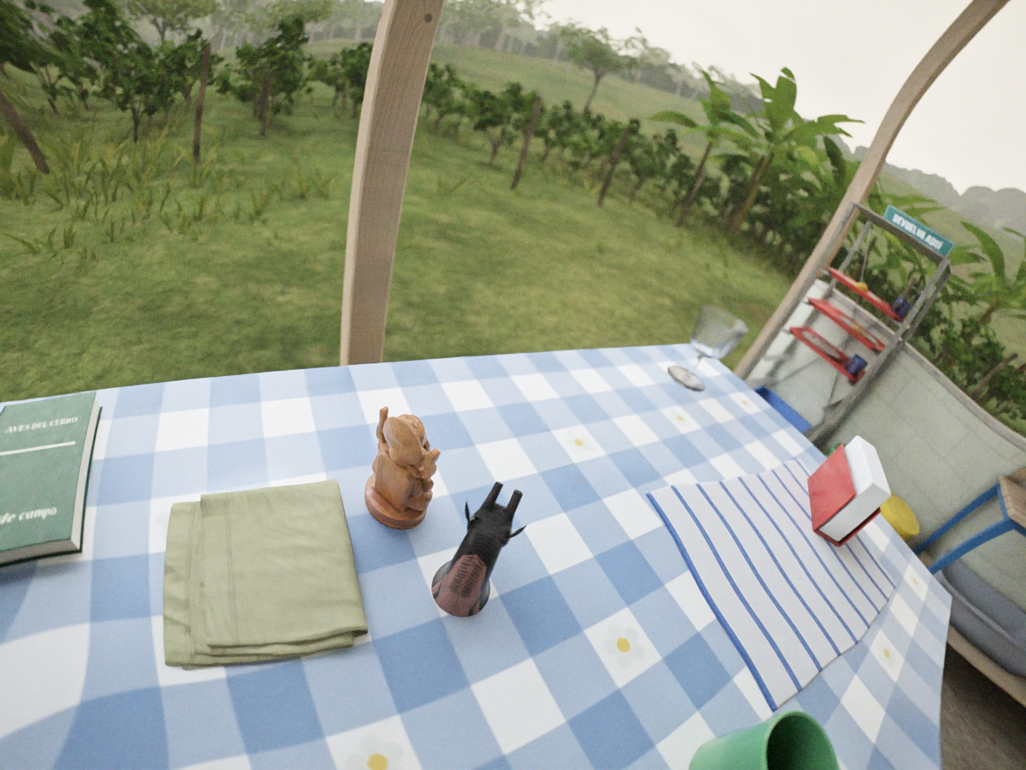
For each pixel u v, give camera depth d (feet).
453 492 1.434
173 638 0.785
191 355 4.981
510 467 1.602
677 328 10.517
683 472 1.863
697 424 2.229
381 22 1.845
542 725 0.908
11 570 0.703
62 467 0.905
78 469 0.931
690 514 1.651
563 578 1.278
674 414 2.242
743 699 1.045
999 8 3.507
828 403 6.209
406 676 0.930
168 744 0.595
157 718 0.625
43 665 0.606
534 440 1.763
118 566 0.859
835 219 5.656
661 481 1.772
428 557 1.214
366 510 1.280
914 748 0.941
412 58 1.933
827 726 0.969
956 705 3.374
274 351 5.531
